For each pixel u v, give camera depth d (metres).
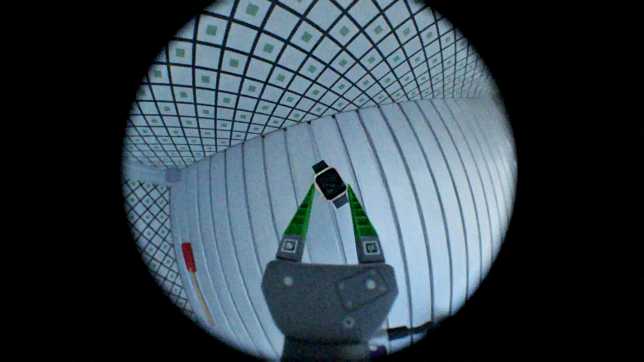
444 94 0.234
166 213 0.244
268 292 0.058
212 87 0.126
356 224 0.115
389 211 0.208
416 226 0.195
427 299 0.151
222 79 0.122
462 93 0.227
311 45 0.116
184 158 0.244
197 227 0.237
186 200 0.261
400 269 0.179
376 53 0.136
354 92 0.210
